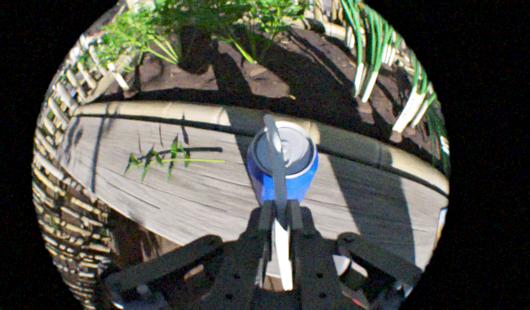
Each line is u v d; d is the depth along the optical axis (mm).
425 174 232
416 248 178
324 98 377
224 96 415
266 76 427
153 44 657
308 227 91
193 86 454
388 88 368
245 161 298
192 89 454
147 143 346
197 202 283
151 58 575
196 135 333
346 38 410
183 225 271
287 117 330
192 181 298
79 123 461
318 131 306
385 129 309
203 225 267
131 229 1099
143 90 486
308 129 308
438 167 257
